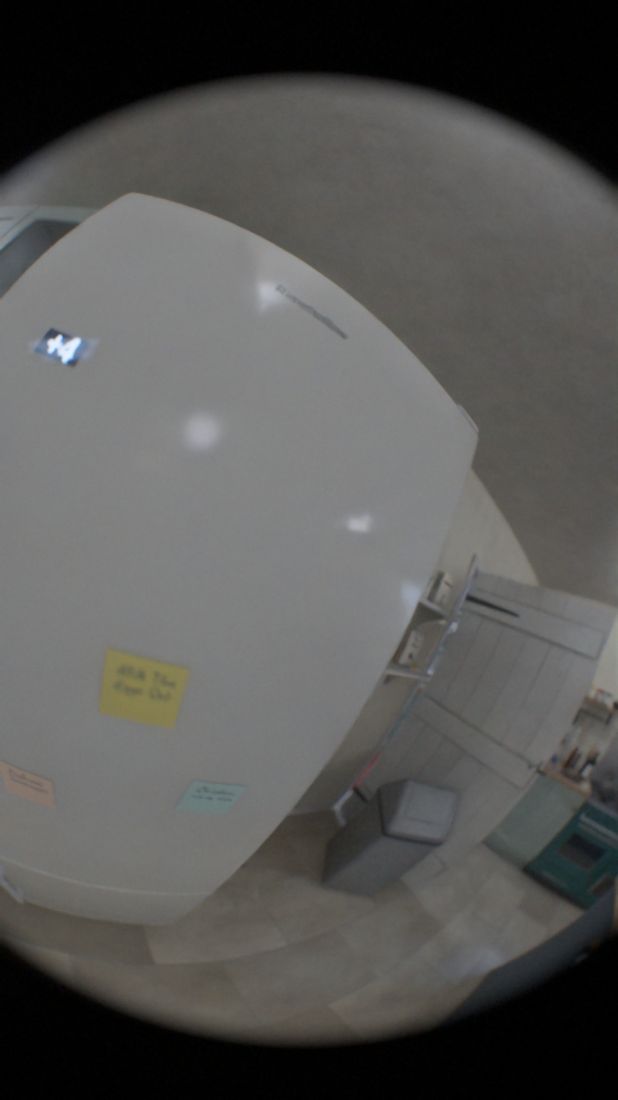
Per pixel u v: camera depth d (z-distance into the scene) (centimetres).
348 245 47.3
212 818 27.1
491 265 33.5
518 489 128.0
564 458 83.3
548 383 58.6
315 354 21.6
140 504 18.4
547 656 102.8
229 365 18.8
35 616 15.5
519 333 49.4
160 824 23.7
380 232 38.9
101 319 12.9
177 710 22.4
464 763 111.4
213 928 38.6
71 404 14.1
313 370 21.9
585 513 101.2
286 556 24.5
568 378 50.5
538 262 23.4
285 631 26.0
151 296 14.1
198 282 15.3
